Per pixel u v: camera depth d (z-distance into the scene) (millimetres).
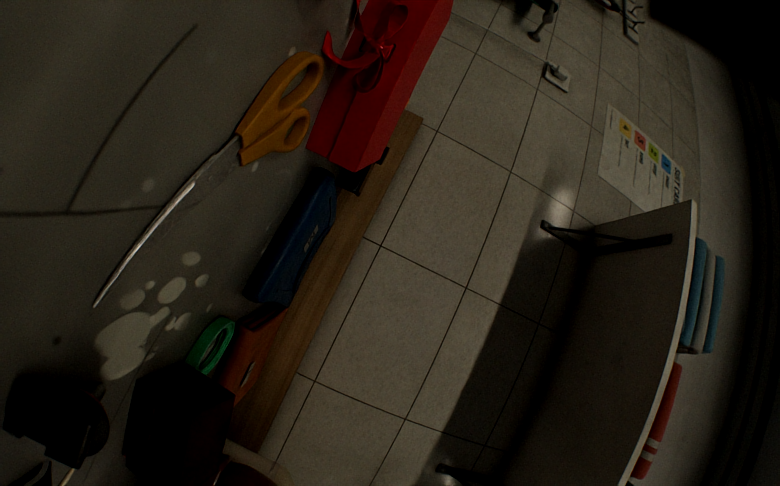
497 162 632
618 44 795
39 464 66
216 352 257
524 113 665
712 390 649
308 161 294
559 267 616
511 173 633
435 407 539
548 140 663
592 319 529
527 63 697
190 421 136
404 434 523
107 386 115
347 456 503
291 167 258
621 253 523
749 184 849
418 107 626
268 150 177
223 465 290
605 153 687
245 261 256
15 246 51
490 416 549
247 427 468
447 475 519
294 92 181
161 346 163
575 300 606
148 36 67
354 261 560
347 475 496
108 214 87
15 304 54
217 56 103
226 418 175
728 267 731
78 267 80
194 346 209
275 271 290
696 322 382
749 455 462
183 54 85
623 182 683
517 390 564
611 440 348
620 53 786
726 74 996
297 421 502
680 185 729
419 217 589
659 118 763
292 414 503
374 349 541
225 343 263
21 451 57
